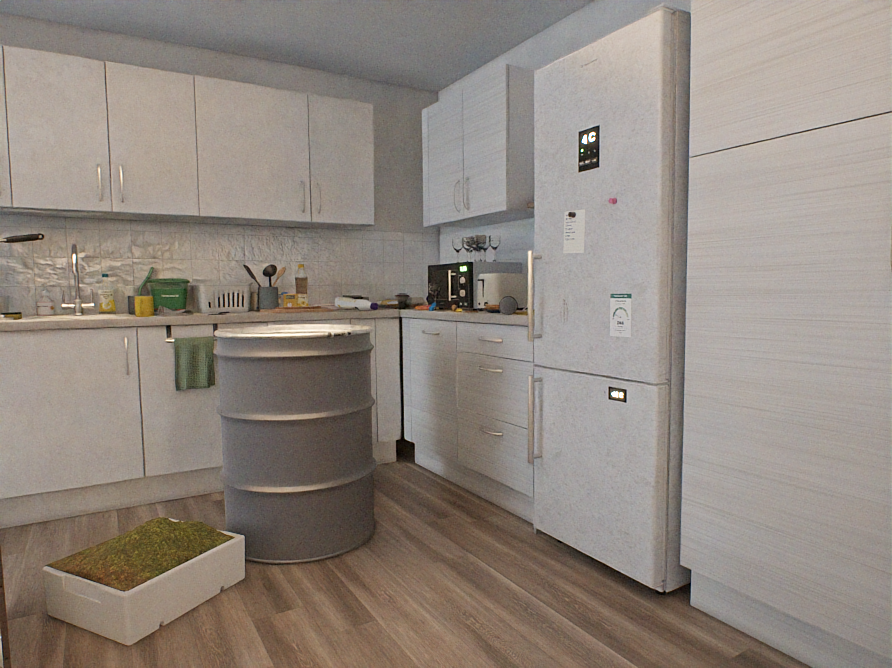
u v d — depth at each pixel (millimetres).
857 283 1368
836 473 1429
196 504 2841
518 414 2516
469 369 2829
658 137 1756
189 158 3027
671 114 1780
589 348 2048
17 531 2523
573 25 2947
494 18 2995
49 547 2361
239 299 3236
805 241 1465
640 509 1889
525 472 2494
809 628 1561
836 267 1406
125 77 2855
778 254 1525
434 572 2129
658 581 1877
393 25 3062
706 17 1663
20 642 1708
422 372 3241
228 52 3374
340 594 1979
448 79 3857
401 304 3486
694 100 1712
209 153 3075
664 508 1880
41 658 1632
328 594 1980
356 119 3477
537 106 2215
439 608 1885
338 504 2266
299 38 3203
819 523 1469
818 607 1480
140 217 3088
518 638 1716
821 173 1424
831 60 1389
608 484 2004
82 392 2623
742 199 1602
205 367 2822
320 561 2226
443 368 3042
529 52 3247
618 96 1877
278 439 2168
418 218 4088
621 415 1938
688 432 1790
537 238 2256
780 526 1556
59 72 2716
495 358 2640
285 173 3284
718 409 1698
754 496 1616
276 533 2197
